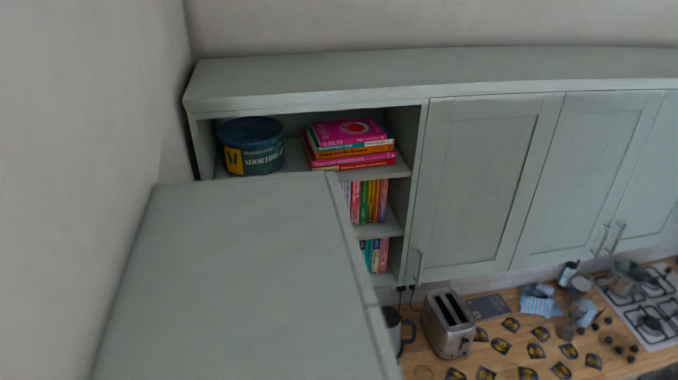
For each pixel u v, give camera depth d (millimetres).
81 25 462
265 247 576
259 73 1086
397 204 1355
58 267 372
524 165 1229
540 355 1739
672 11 1362
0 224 291
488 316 1919
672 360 1662
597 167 1296
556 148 1212
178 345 440
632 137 1241
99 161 495
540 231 1421
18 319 299
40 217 350
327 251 568
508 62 1173
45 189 363
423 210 1264
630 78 1083
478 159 1197
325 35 1242
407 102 1047
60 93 405
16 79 325
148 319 469
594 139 1227
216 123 1312
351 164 1185
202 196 684
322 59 1193
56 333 353
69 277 391
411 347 1802
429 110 1071
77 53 449
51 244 364
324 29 1231
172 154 875
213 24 1172
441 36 1300
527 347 1779
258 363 423
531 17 1307
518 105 1105
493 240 1405
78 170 435
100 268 468
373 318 474
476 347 1793
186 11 1139
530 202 1321
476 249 1416
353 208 1307
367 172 1183
